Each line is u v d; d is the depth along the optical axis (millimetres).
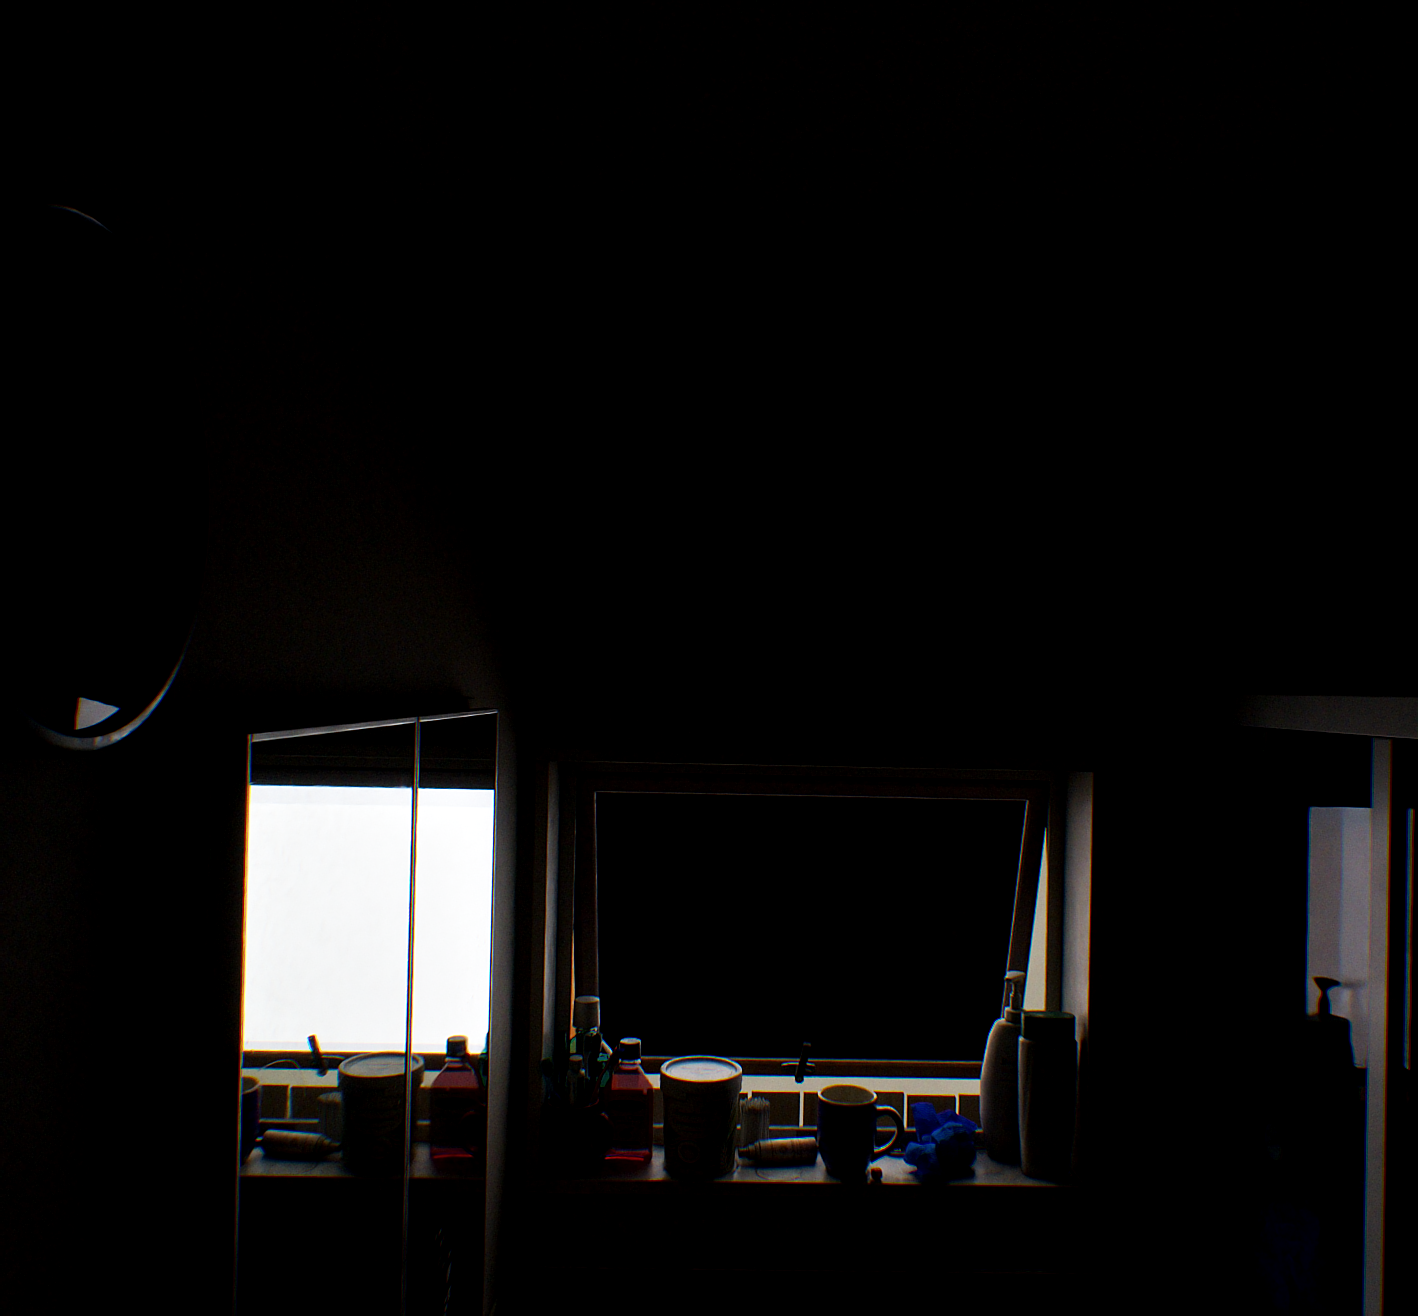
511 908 1674
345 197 874
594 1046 1786
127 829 570
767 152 1009
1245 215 1117
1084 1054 1747
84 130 517
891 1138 1865
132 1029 579
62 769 512
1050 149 991
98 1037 547
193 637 637
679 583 1741
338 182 857
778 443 1745
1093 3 780
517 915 1728
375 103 887
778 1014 2043
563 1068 1785
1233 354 1571
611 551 1739
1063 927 1865
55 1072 512
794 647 1743
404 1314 985
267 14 716
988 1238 1742
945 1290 1730
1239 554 1756
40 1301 504
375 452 964
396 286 1015
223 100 659
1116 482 1754
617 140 993
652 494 1741
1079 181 1052
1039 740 1749
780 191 1087
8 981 476
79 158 514
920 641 1746
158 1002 606
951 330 1495
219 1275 624
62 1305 522
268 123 724
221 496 668
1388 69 853
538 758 1723
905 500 1748
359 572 929
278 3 718
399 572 1045
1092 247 1206
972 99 910
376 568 975
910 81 885
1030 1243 1743
